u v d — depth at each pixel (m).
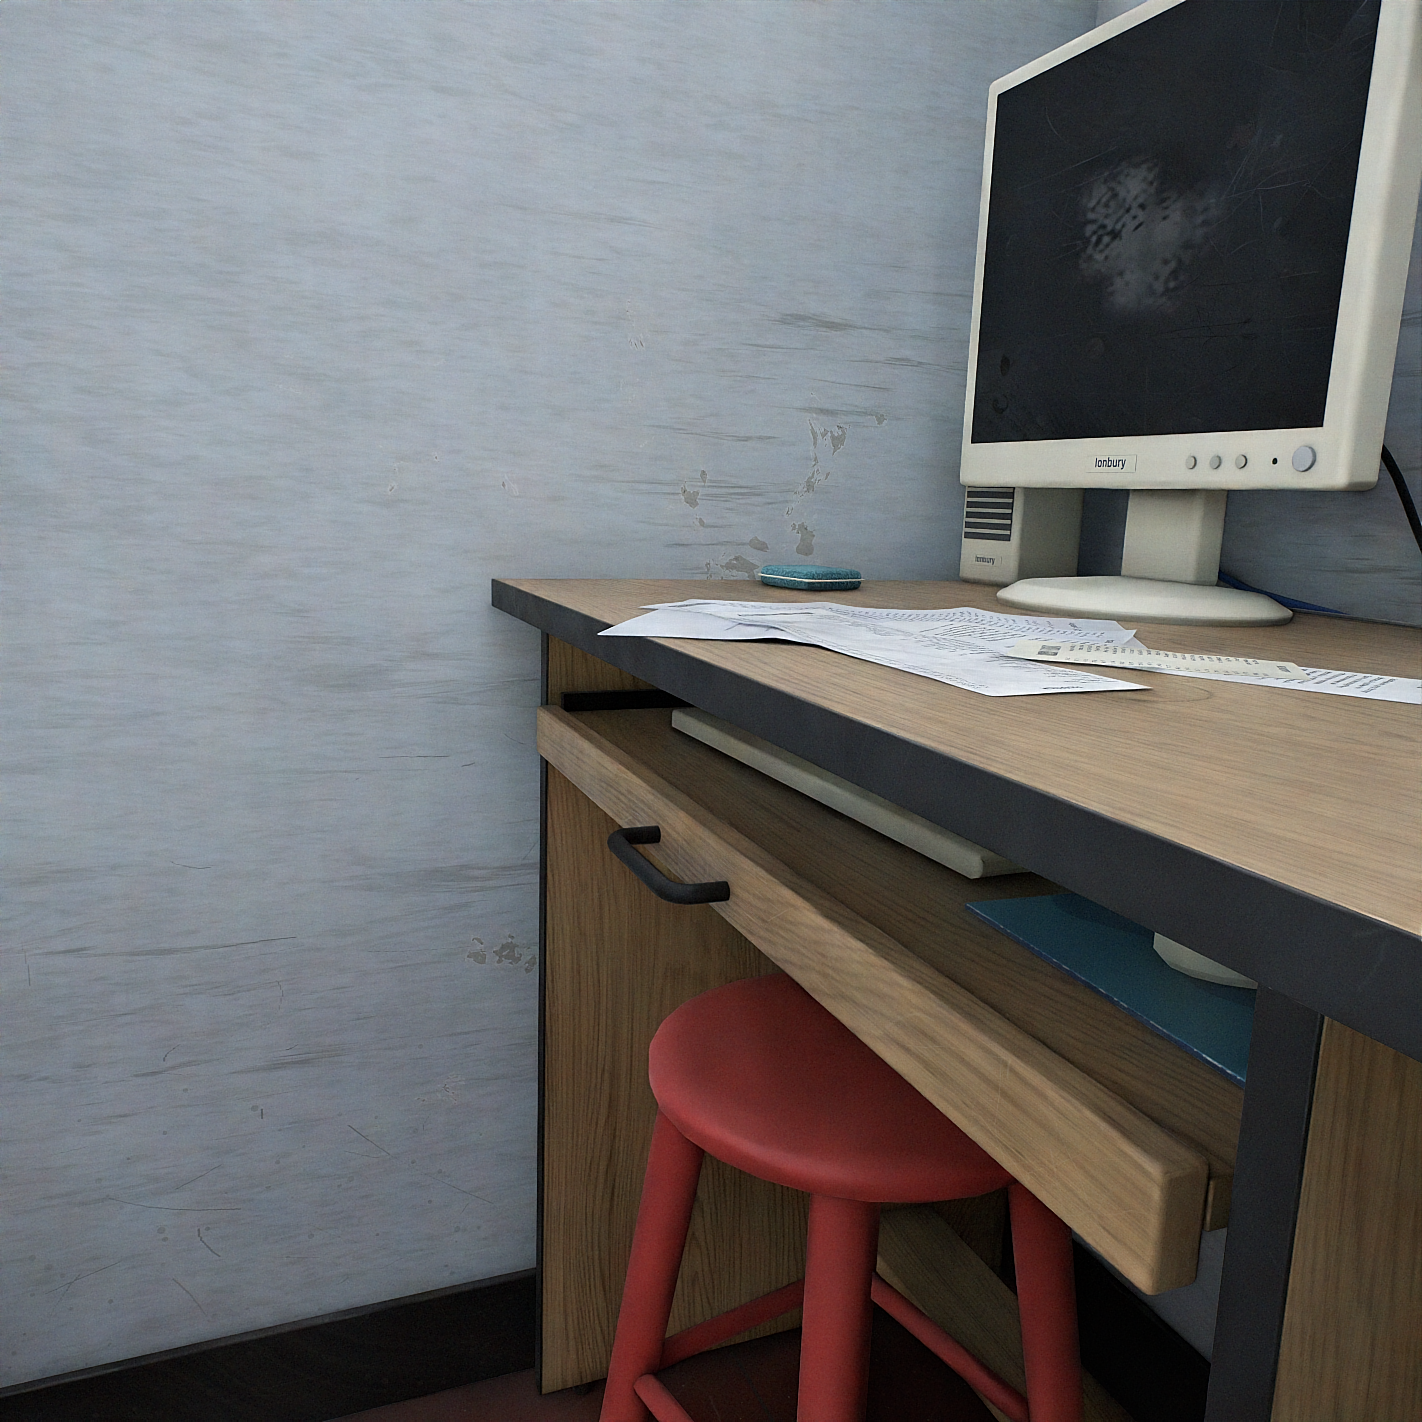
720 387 1.003
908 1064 0.419
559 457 0.963
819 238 1.011
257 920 0.942
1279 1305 0.285
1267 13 0.678
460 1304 1.061
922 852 0.578
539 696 0.995
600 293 0.951
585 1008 1.001
